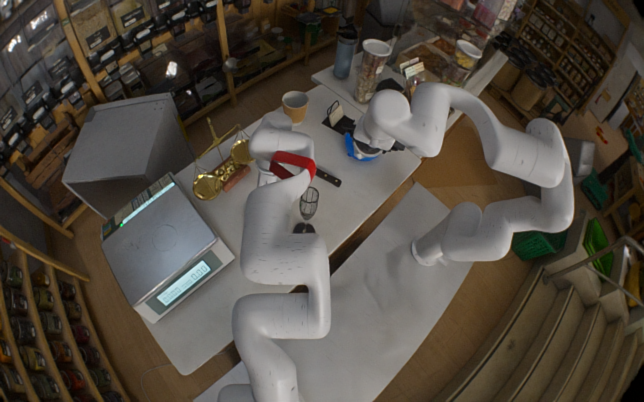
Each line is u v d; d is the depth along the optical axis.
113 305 1.345
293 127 1.058
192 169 0.930
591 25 1.752
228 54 1.747
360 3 2.603
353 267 0.879
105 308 1.323
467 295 1.576
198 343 0.655
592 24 1.718
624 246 0.995
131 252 0.633
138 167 0.886
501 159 0.391
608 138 3.065
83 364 0.808
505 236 0.521
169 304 0.651
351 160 1.002
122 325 1.294
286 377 0.376
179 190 0.738
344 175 0.967
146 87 1.523
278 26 2.426
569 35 2.510
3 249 0.777
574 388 0.701
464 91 0.415
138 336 1.282
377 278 0.865
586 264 1.071
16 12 0.449
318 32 2.321
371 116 0.457
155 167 0.968
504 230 0.528
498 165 0.403
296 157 0.540
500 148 0.385
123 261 0.618
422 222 0.979
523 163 0.372
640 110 2.797
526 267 1.689
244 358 0.377
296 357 0.724
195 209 0.716
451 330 1.458
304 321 0.413
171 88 1.417
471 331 1.452
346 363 0.724
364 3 2.570
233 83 1.996
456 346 1.404
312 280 0.399
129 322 1.314
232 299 0.731
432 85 0.435
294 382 0.392
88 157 0.889
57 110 0.955
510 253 1.743
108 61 0.991
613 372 0.487
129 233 0.658
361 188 0.946
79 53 0.881
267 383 0.364
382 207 1.855
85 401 0.630
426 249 0.843
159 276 0.614
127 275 0.601
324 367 0.714
